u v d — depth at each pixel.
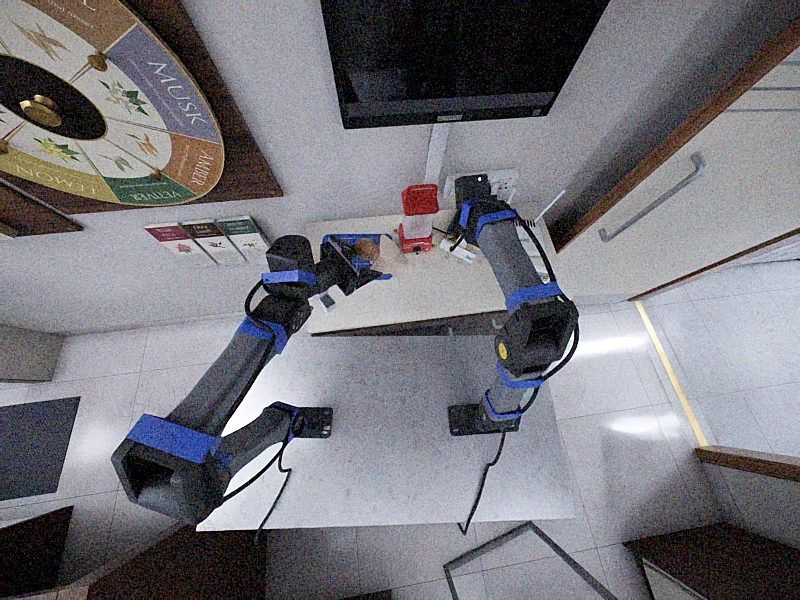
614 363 1.638
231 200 0.762
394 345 0.777
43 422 1.425
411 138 0.672
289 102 0.555
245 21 0.433
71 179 0.605
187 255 0.940
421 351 0.773
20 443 1.389
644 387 1.593
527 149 0.754
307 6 0.426
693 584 1.028
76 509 1.304
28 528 1.143
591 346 1.670
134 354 1.566
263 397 0.717
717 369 1.645
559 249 1.024
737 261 1.266
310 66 0.502
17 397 1.467
